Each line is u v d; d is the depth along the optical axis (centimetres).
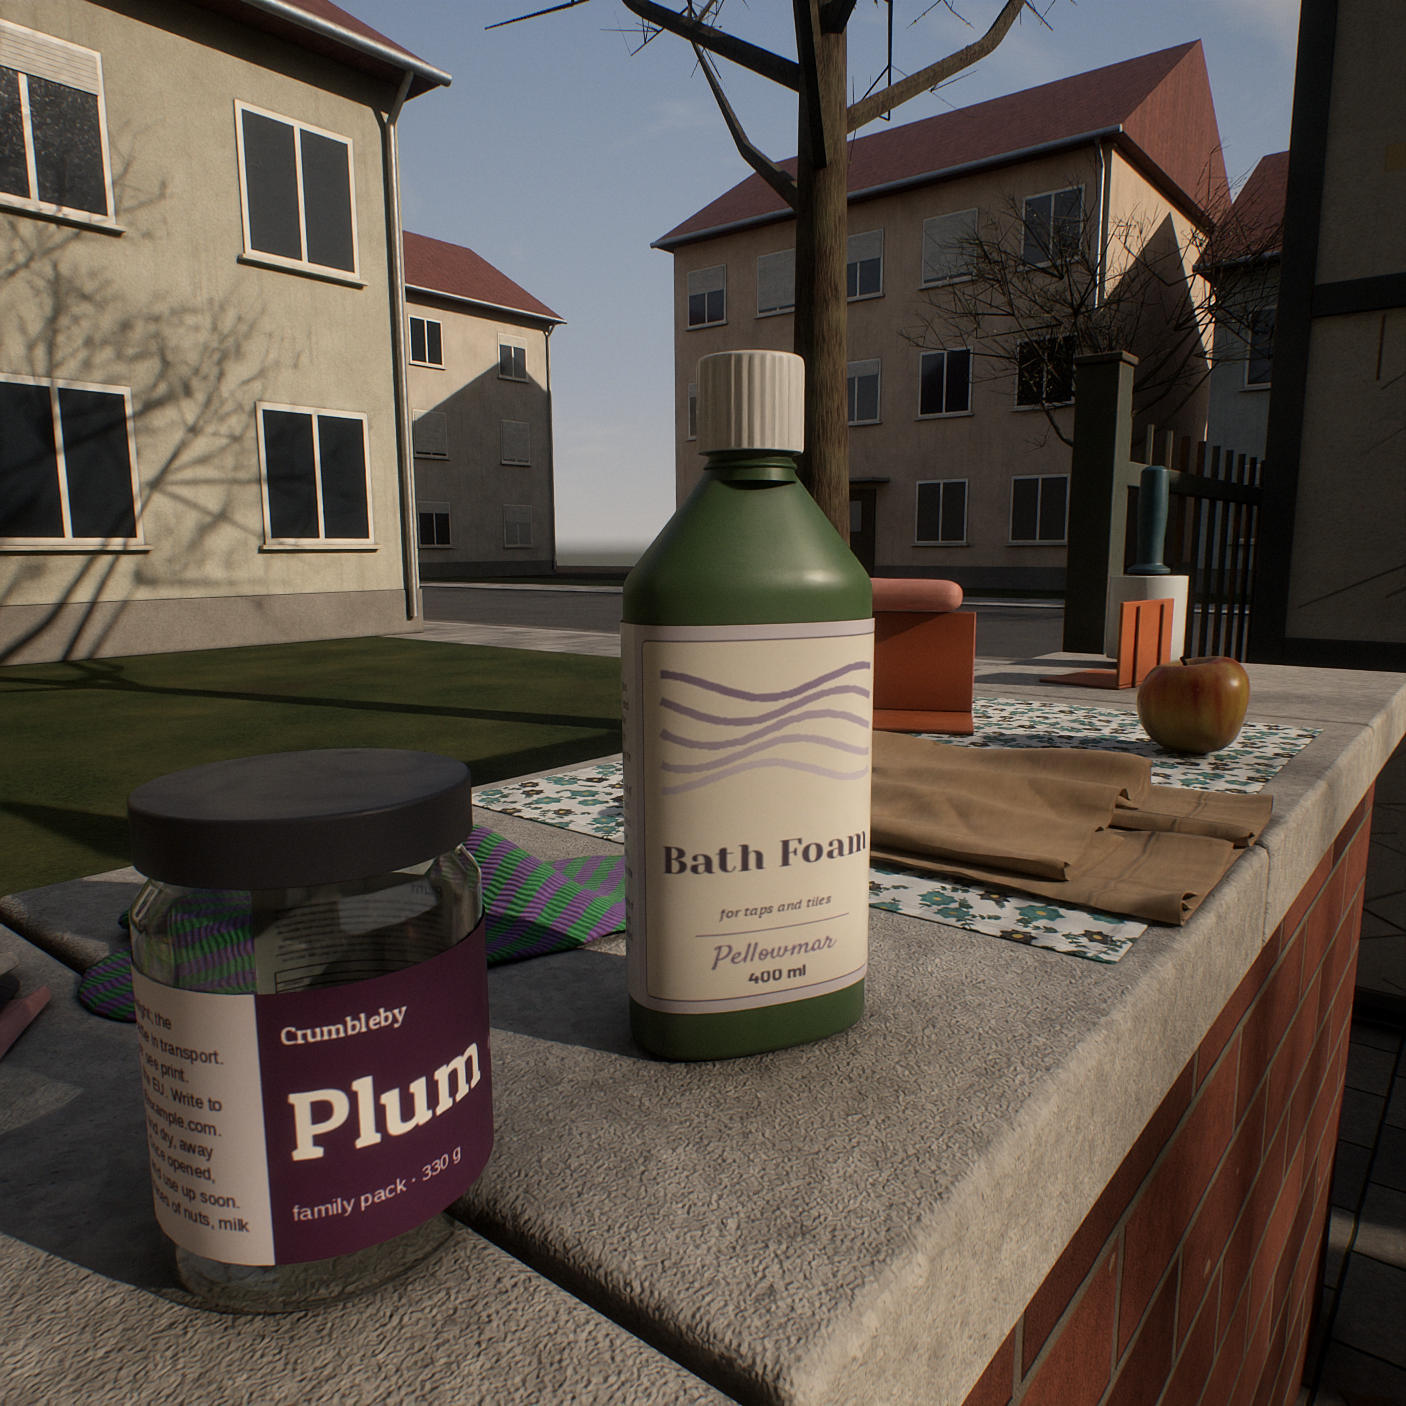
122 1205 23.1
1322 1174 114.7
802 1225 22.4
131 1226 22.4
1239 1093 67.3
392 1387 18.1
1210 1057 58.6
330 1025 18.8
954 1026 31.6
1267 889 51.6
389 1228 19.9
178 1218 19.7
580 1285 21.3
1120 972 35.5
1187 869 44.9
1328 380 196.4
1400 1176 156.8
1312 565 201.9
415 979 19.7
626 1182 23.9
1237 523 209.0
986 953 37.2
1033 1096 27.6
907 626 87.2
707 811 28.0
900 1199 23.2
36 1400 17.8
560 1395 17.9
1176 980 37.3
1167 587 118.5
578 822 54.8
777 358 27.3
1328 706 93.2
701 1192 23.5
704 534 27.5
